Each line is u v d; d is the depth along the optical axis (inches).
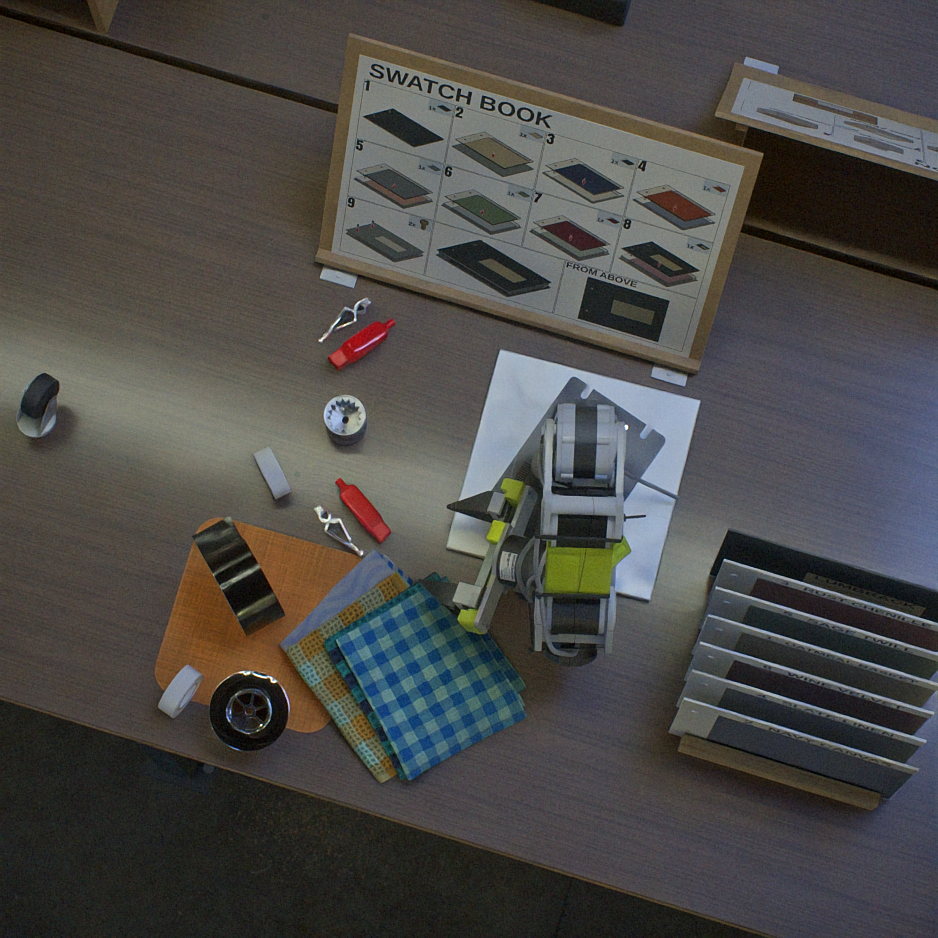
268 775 120.95
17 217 126.42
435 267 124.40
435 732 120.41
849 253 125.97
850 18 128.40
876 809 120.57
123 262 125.95
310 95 127.65
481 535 122.79
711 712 114.85
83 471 123.87
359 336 124.04
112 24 128.41
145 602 122.60
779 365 124.85
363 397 124.57
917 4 128.54
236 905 153.26
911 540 123.12
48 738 155.26
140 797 154.54
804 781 119.19
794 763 119.11
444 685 120.59
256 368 124.87
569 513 108.68
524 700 121.63
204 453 124.04
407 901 153.28
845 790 119.10
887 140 120.11
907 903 119.70
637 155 116.43
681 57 128.01
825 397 124.53
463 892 153.38
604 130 115.91
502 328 125.25
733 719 114.78
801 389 124.61
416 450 124.05
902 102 127.51
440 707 120.45
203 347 125.09
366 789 120.81
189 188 126.70
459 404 124.50
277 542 123.06
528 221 120.84
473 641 121.48
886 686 116.84
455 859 153.77
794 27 128.31
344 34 128.28
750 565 119.16
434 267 124.42
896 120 126.71
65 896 153.38
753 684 118.38
